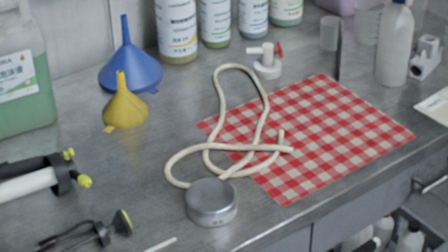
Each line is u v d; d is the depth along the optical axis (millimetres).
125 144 1108
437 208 2178
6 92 1080
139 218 952
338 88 1240
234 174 1021
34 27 1061
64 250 875
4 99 1085
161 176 1033
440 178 1147
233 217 945
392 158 1054
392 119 1147
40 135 1137
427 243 1639
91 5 1294
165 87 1261
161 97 1231
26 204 982
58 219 952
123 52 1244
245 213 955
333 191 990
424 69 1243
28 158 1040
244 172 1022
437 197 2226
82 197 994
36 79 1099
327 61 1332
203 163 1058
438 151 1171
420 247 1570
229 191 951
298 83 1259
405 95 1215
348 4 1484
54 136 1133
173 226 936
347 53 1359
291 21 1459
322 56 1350
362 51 1365
